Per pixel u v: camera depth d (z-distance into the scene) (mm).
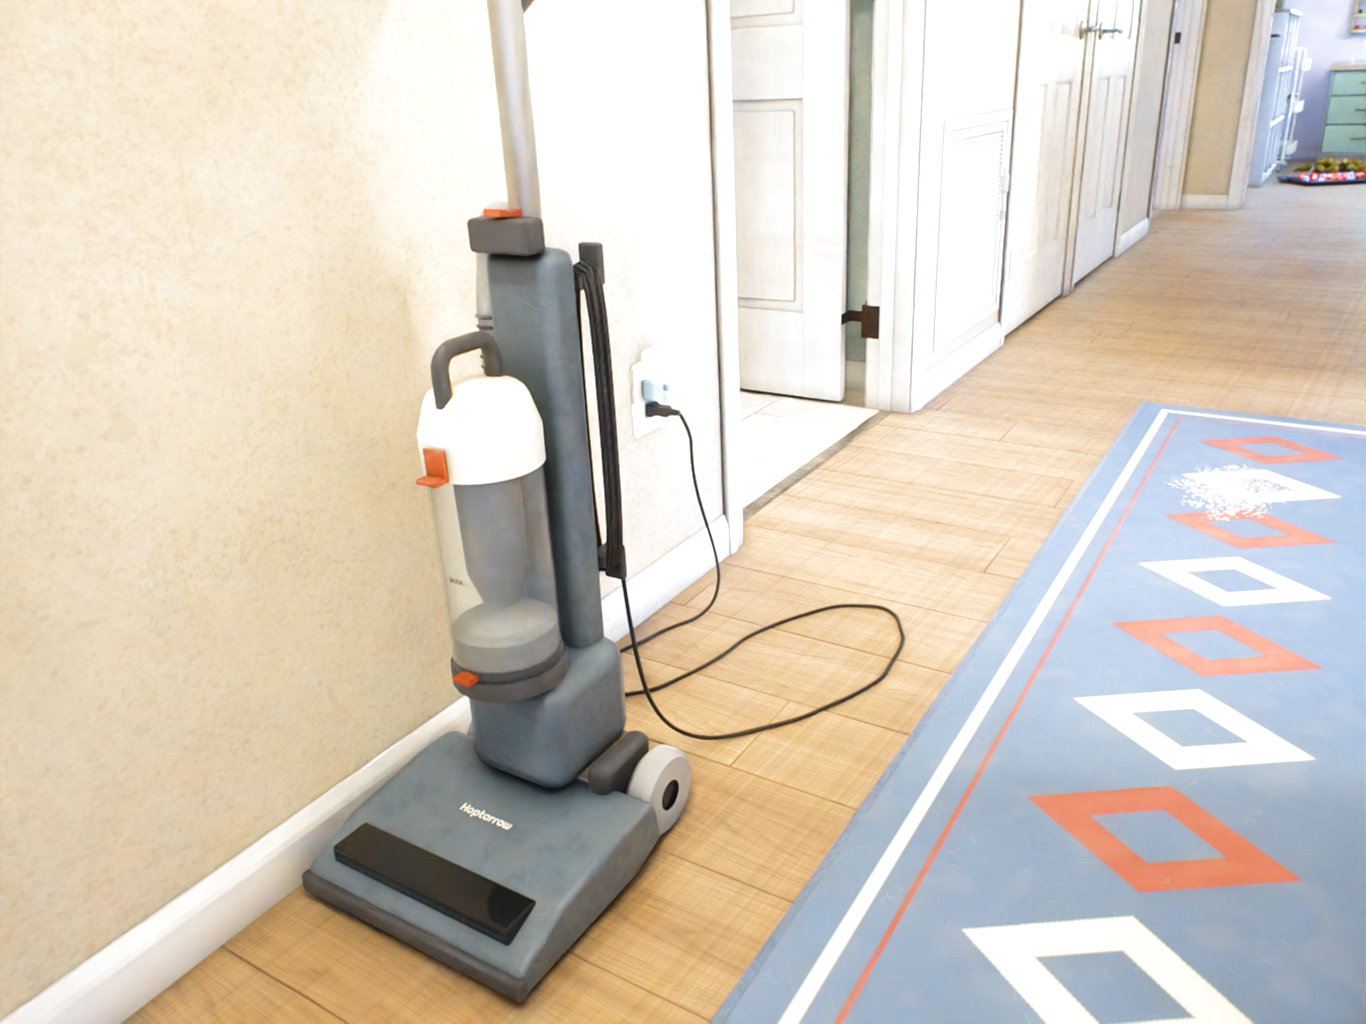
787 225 2775
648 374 1642
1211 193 6231
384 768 1305
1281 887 1142
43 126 855
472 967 1046
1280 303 3825
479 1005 1045
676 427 1784
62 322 893
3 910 935
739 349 2990
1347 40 8422
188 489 1021
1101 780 1324
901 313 2695
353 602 1228
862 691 1540
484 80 1266
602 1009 1035
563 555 1179
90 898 1005
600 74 1452
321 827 1228
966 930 1104
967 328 3094
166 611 1023
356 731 1267
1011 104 3109
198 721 1075
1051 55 3398
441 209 1242
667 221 1655
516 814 1189
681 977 1068
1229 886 1146
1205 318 3655
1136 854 1199
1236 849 1199
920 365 2762
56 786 958
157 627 1018
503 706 1179
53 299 884
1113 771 1340
